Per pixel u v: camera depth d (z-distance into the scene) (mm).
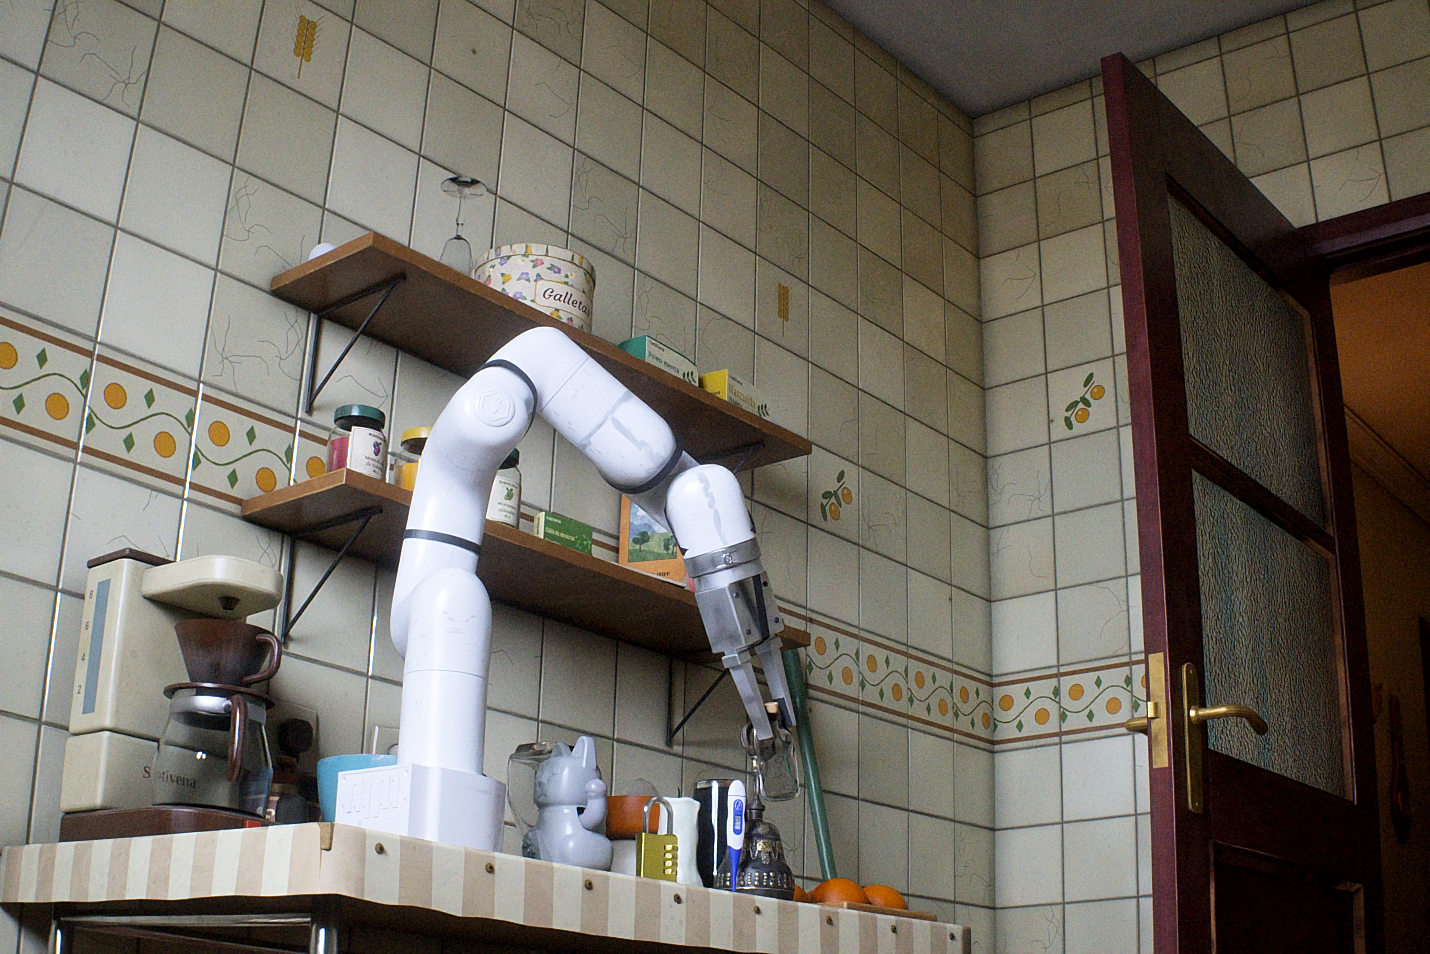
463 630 1609
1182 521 2302
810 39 3280
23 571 1784
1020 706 3253
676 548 2511
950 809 3103
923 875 2995
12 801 1714
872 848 2893
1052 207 3536
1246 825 2285
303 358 2162
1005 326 3529
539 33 2651
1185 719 2182
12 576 1774
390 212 2328
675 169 2853
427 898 1405
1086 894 3048
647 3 2889
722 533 1748
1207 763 2218
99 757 1685
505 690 2317
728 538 1749
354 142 2299
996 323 3546
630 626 2448
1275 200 3196
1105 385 3334
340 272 2082
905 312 3335
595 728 2436
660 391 2415
